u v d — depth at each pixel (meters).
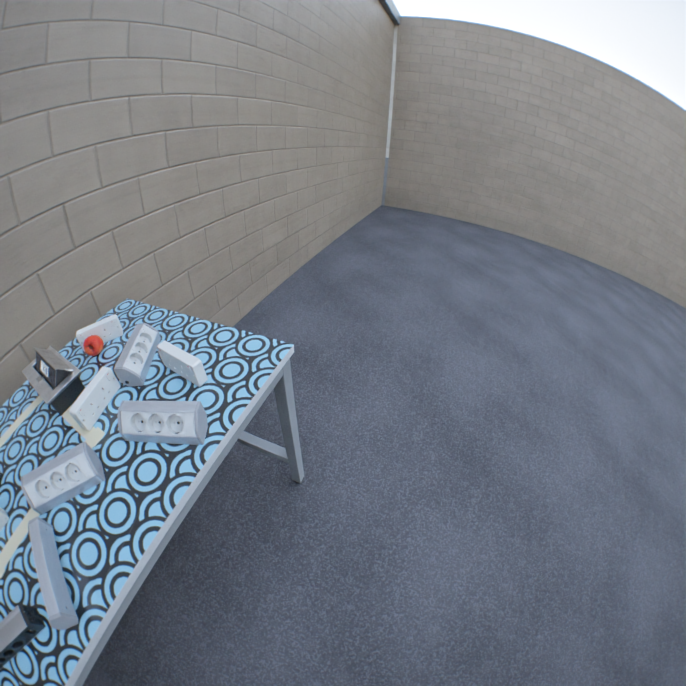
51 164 0.595
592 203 3.806
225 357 0.731
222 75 1.144
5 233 0.523
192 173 1.319
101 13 0.351
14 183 0.482
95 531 0.350
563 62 2.421
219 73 1.117
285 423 0.946
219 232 1.712
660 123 2.050
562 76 2.618
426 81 3.713
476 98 3.605
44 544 0.258
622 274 4.223
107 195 0.905
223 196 1.625
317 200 2.892
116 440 0.508
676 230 3.020
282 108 1.781
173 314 0.880
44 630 0.164
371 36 2.564
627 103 2.247
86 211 0.837
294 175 2.314
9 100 0.287
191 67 0.939
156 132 0.987
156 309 0.904
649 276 3.887
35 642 0.134
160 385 0.642
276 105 1.703
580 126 3.063
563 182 3.869
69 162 0.665
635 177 3.024
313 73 1.911
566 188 3.907
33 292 0.712
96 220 0.901
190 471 0.482
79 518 0.358
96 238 0.934
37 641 0.138
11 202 0.502
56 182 0.651
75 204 0.775
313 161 2.532
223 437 0.549
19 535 0.277
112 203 0.946
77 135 0.637
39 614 0.182
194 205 1.430
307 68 1.803
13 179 0.471
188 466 0.490
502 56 2.870
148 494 0.432
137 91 0.770
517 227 4.799
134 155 0.941
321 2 1.436
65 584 0.241
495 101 3.503
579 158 3.443
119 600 0.278
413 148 4.648
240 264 2.034
